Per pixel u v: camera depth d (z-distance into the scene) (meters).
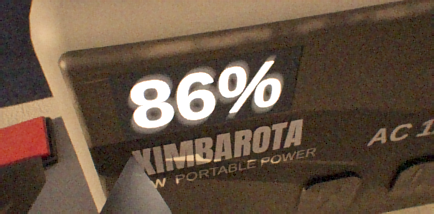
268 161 0.178
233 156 0.169
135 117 0.140
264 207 0.204
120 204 0.097
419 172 0.209
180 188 0.176
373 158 0.196
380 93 0.163
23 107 0.325
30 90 1.425
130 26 0.124
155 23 0.126
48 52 0.125
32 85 1.443
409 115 0.178
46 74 0.133
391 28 0.140
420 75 0.161
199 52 0.127
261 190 0.193
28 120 0.301
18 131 0.293
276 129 0.163
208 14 0.128
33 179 0.139
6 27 1.676
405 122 0.181
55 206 0.264
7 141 0.287
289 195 0.202
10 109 0.323
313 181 0.196
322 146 0.179
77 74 0.122
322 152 0.182
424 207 0.263
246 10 0.130
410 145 0.195
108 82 0.127
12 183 0.127
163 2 0.126
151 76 0.129
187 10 0.127
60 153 0.293
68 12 0.122
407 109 0.175
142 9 0.125
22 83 1.450
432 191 0.233
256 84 0.143
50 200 0.267
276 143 0.169
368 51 0.145
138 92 0.132
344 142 0.181
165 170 0.165
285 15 0.134
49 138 0.295
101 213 0.092
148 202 0.097
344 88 0.156
